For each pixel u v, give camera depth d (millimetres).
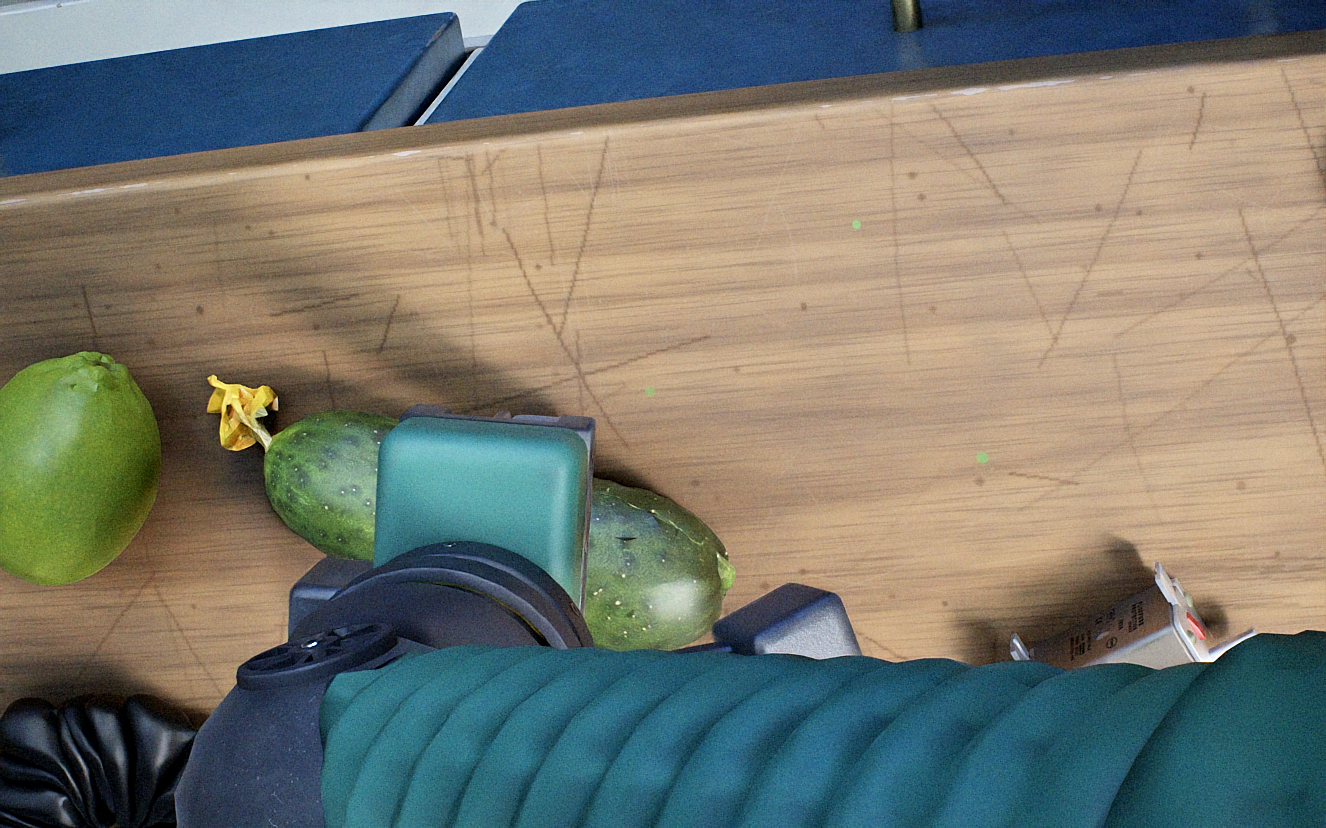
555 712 345
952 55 683
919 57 687
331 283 690
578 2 820
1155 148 636
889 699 297
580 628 528
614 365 687
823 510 697
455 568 494
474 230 676
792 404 684
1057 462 679
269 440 693
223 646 750
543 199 669
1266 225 640
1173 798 235
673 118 656
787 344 676
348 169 674
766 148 653
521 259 678
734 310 674
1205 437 669
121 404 678
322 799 378
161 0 1112
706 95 670
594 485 680
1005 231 652
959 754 275
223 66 821
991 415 676
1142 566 688
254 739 401
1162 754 241
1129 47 664
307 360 702
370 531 670
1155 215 644
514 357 691
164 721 739
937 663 308
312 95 761
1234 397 662
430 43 805
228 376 708
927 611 705
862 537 698
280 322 698
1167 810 235
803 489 695
